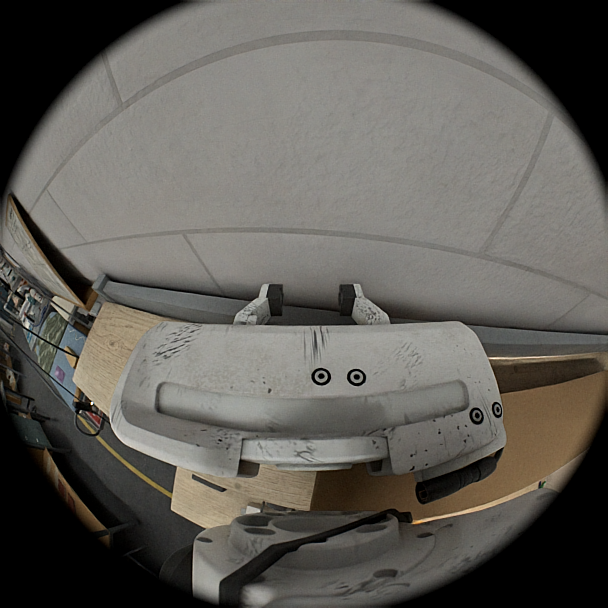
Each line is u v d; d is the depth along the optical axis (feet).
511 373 0.504
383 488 0.274
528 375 0.478
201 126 0.235
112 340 0.707
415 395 0.242
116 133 0.212
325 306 0.678
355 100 0.188
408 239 0.385
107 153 0.248
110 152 0.248
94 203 0.378
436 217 0.318
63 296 1.030
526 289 0.382
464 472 0.166
